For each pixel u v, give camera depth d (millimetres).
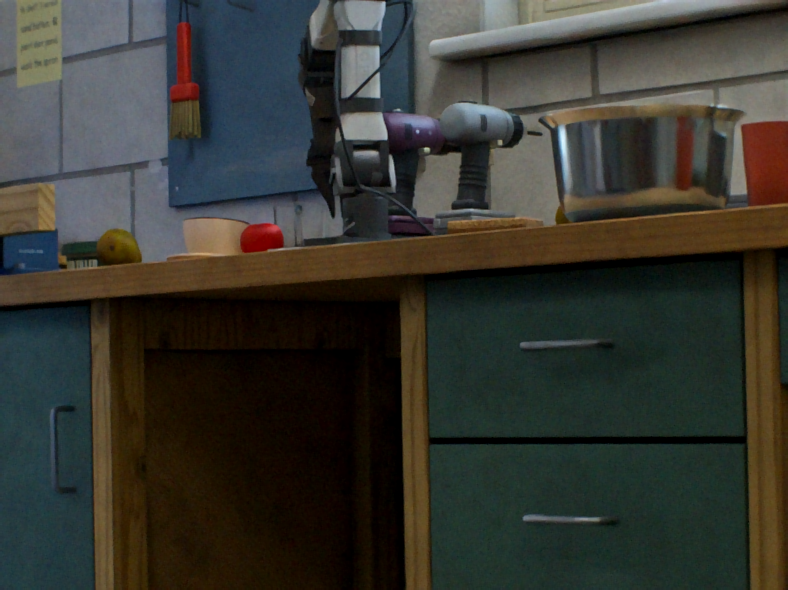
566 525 2594
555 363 2611
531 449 2635
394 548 3608
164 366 3344
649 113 2544
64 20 4320
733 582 2420
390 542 3602
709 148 2573
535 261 2576
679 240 2427
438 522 2742
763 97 3133
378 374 3601
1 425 3412
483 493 2689
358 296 3376
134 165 4158
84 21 4274
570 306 2596
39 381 3342
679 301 2482
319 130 3377
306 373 3546
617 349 2544
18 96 4425
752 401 2407
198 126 3956
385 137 3087
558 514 2603
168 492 3338
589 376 2573
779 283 2385
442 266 2683
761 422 2398
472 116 3158
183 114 3959
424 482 2761
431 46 3541
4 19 4466
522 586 2641
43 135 4362
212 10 3974
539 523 2576
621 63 3319
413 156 3278
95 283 3173
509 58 3482
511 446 2658
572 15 3505
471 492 2703
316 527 3545
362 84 3073
